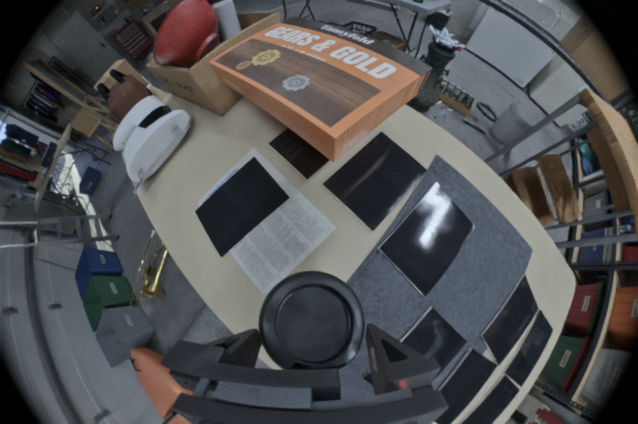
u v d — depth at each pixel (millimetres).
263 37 251
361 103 188
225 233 346
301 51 224
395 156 349
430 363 66
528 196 744
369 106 186
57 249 897
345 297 111
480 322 262
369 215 328
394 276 304
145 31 1899
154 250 1168
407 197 335
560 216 495
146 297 1092
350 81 198
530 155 1044
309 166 359
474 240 299
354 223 334
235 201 358
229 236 344
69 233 1139
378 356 79
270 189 356
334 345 96
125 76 442
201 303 1050
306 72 209
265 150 384
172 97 494
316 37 233
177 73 290
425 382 65
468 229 300
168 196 390
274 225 346
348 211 339
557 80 702
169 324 1033
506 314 250
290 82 206
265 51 234
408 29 1550
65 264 925
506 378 212
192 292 1071
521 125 804
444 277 293
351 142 220
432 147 353
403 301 293
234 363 69
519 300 251
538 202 726
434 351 259
